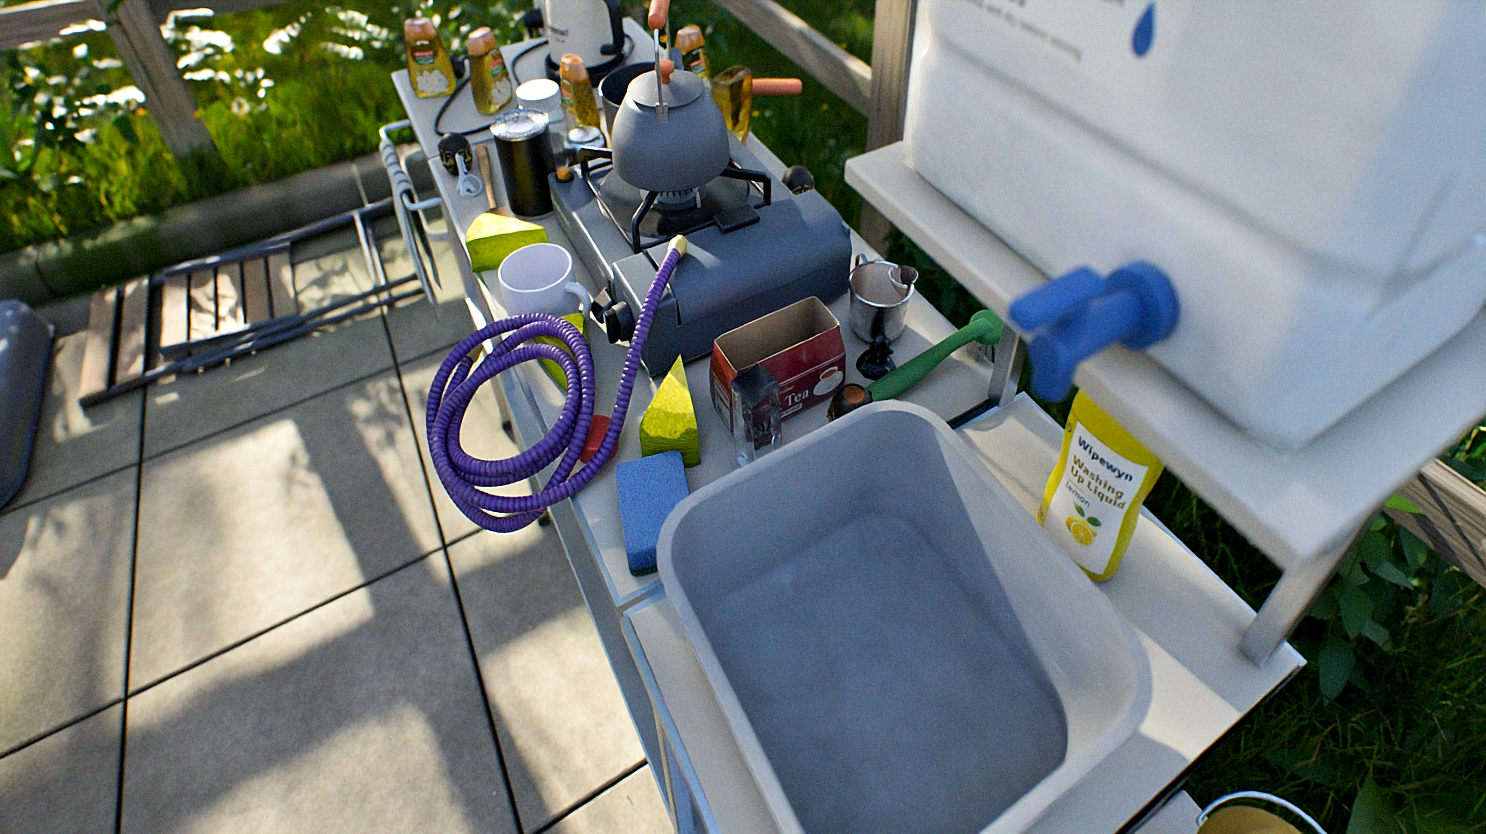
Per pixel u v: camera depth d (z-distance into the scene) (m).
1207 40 0.331
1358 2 0.279
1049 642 0.571
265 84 2.707
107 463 1.834
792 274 0.868
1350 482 0.356
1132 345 0.400
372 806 1.307
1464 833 1.121
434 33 1.282
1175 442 0.375
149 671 1.476
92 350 2.060
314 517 1.722
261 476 1.803
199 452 1.855
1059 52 0.401
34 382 1.983
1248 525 0.351
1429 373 0.405
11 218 2.310
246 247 2.394
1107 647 0.521
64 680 1.465
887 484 0.686
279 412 1.945
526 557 1.646
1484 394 0.395
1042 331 0.370
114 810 1.307
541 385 0.840
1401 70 0.274
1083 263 0.428
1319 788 1.204
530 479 1.616
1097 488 0.616
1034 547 0.564
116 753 1.370
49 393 1.998
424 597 1.581
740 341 0.796
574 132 1.109
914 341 0.886
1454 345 0.420
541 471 1.335
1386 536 1.286
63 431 1.906
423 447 1.863
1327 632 1.195
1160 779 0.557
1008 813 0.434
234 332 2.089
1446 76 0.265
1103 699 0.522
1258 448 0.371
